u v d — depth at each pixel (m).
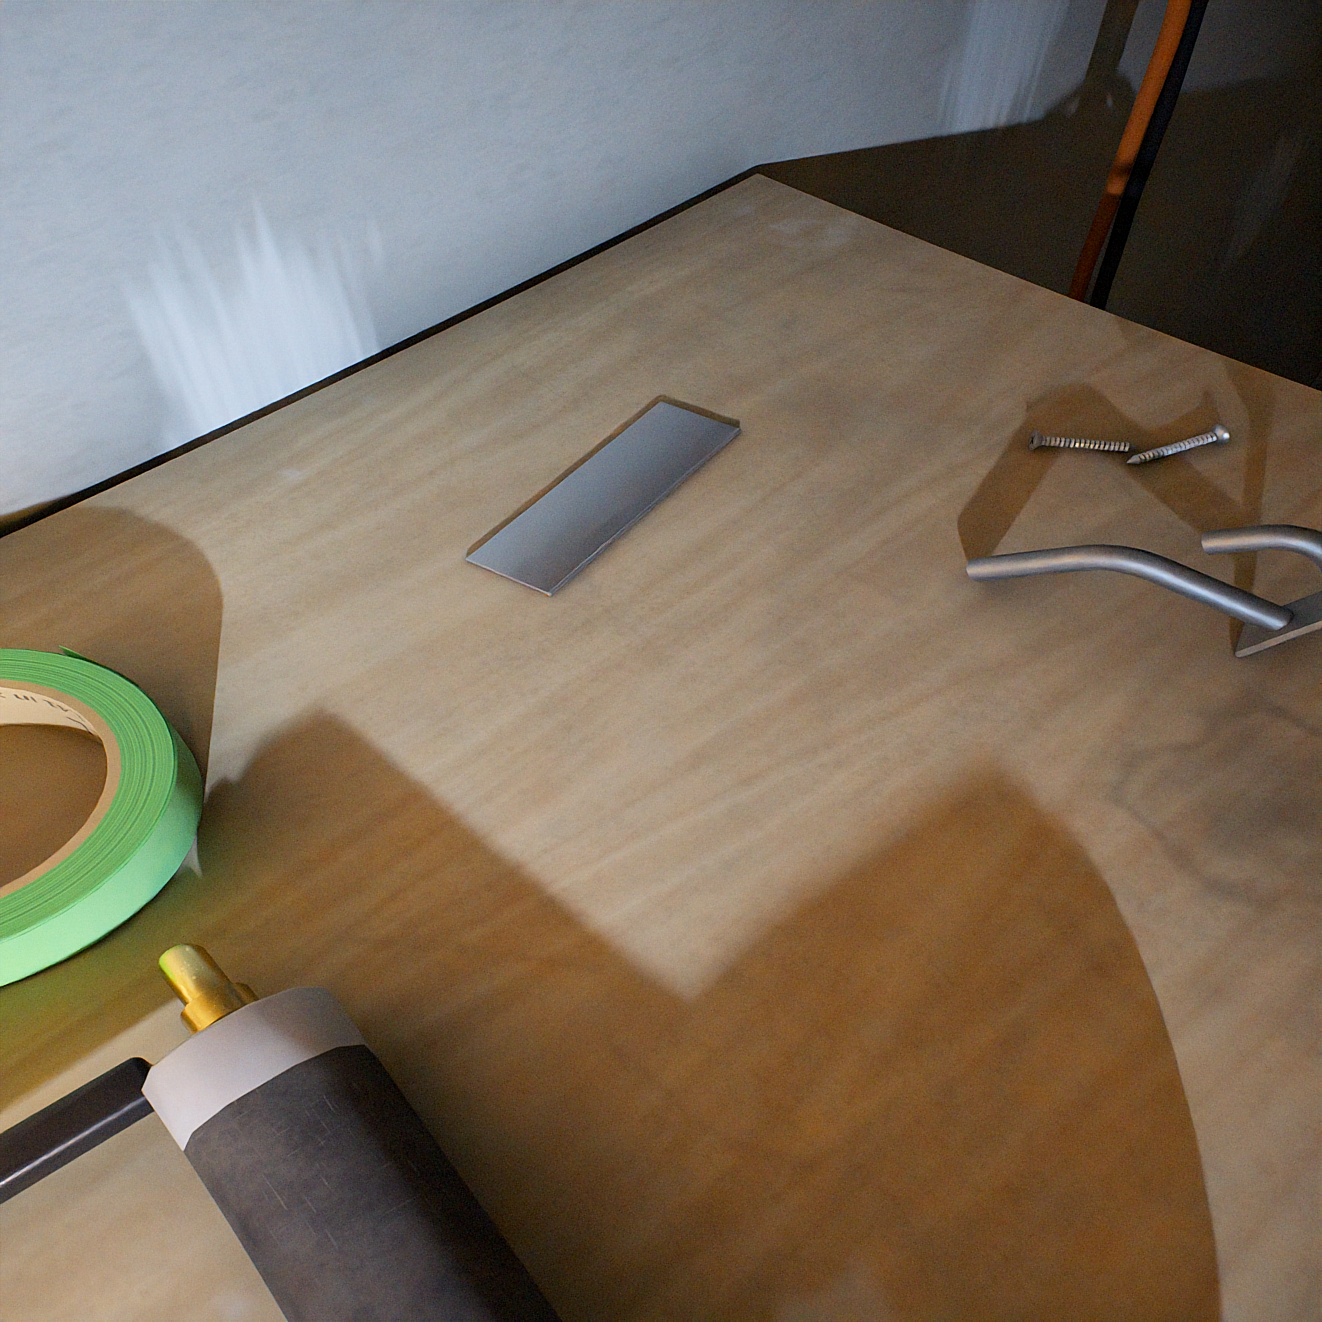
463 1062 0.308
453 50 0.425
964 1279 0.279
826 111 0.582
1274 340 1.392
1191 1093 0.304
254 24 0.375
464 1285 0.246
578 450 0.449
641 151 0.516
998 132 0.698
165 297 0.411
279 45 0.384
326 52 0.395
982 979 0.321
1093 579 0.409
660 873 0.340
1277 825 0.350
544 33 0.446
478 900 0.335
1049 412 0.461
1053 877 0.340
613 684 0.381
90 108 0.359
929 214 0.706
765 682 0.382
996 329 0.493
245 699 0.378
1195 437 0.445
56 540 0.420
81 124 0.360
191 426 0.452
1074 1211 0.288
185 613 0.400
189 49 0.367
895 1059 0.308
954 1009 0.316
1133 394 0.467
